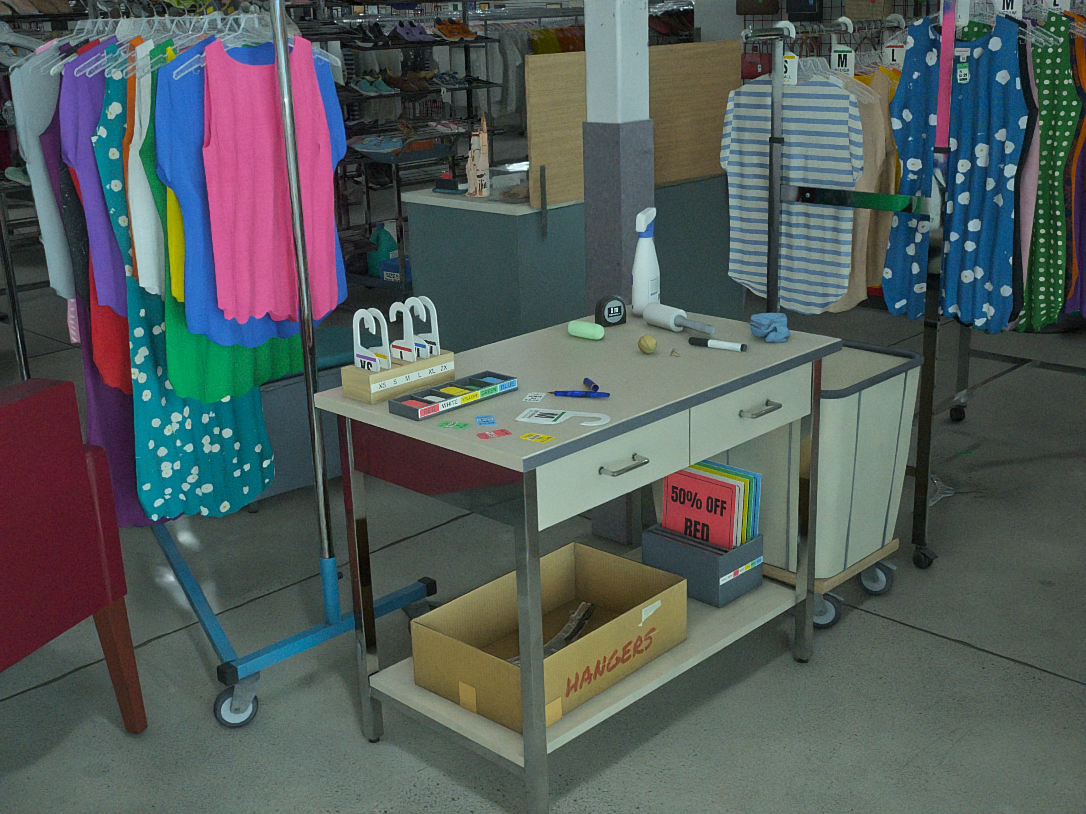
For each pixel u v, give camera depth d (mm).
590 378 2642
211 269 2774
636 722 2878
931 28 3280
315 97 2824
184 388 2929
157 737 2884
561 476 2333
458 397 2467
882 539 3329
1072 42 3364
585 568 3042
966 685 2982
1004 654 3113
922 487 3532
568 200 4594
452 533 3931
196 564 3775
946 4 3161
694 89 4981
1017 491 4103
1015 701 2909
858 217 3677
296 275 2783
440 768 2731
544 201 4504
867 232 3680
